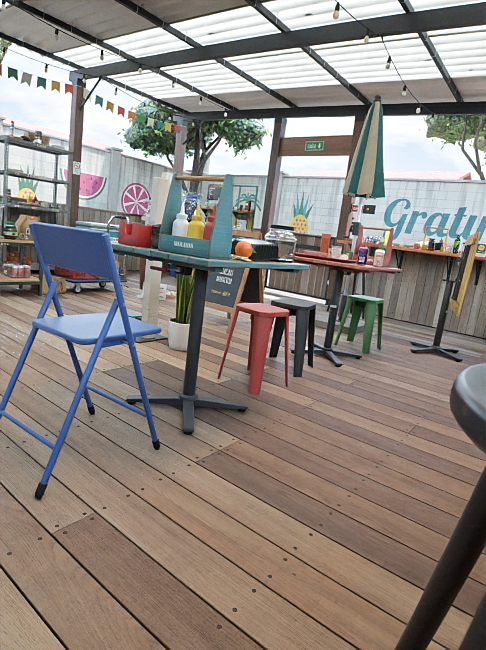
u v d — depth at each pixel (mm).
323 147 6038
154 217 2890
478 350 4228
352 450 1775
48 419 1710
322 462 1646
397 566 1129
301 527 1247
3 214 5134
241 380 2478
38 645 794
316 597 997
